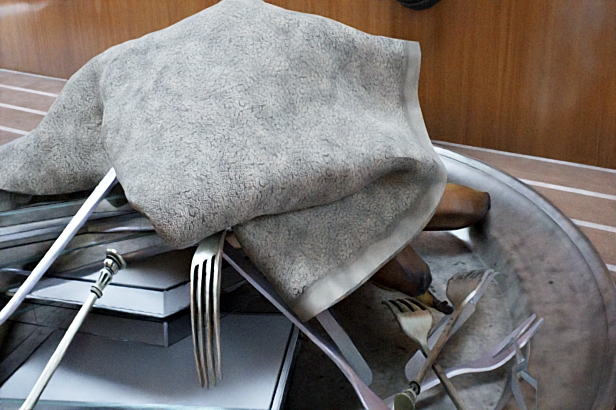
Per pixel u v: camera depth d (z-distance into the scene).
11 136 0.750
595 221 0.526
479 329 0.405
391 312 0.423
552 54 0.611
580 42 0.596
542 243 0.452
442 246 0.494
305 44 0.341
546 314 0.389
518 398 0.307
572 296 0.396
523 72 0.629
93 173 0.380
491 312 0.420
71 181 0.381
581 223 0.524
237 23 0.344
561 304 0.392
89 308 0.302
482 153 0.658
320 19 0.350
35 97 0.883
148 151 0.322
